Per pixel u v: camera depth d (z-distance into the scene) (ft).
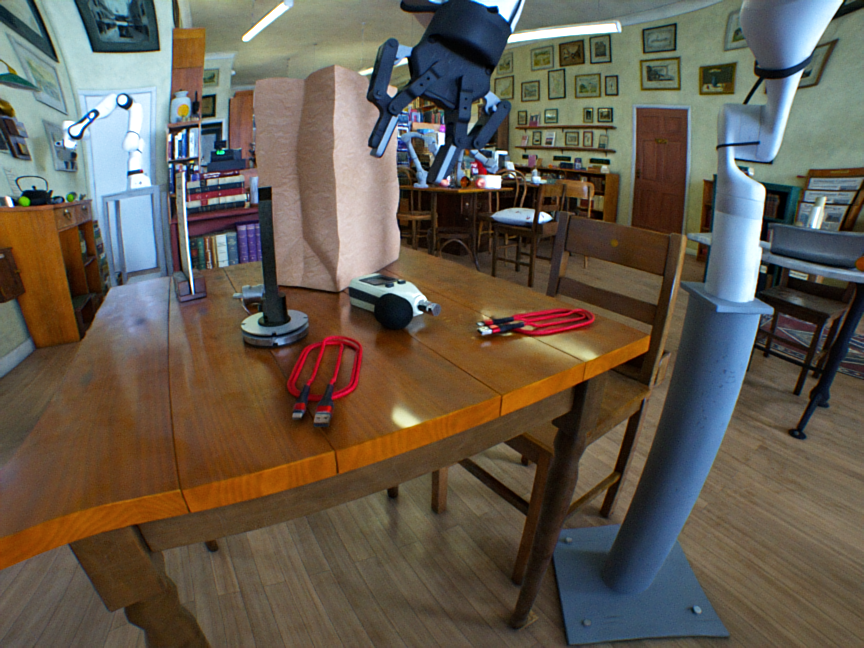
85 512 0.680
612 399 2.954
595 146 20.564
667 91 15.800
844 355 4.303
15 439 4.115
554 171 23.475
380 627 2.594
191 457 0.922
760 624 2.360
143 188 7.745
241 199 6.110
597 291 3.531
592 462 4.503
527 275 12.301
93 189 11.407
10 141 6.829
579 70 20.022
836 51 10.458
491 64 1.135
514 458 4.655
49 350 6.710
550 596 2.838
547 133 23.265
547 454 2.463
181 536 0.993
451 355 1.529
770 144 1.600
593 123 20.274
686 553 3.015
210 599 2.602
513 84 24.806
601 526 3.499
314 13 17.829
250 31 15.048
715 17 12.865
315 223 2.157
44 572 2.631
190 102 11.882
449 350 1.569
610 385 3.153
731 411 2.090
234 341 1.610
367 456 1.063
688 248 16.934
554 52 21.148
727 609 2.456
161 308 1.979
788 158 11.887
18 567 2.676
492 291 2.270
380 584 3.019
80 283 8.034
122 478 0.794
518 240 12.405
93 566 0.816
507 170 13.714
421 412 1.179
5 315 6.015
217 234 5.889
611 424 2.948
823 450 4.096
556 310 1.961
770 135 1.574
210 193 5.804
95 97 10.531
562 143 22.557
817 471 3.765
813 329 8.203
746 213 1.771
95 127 10.824
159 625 0.975
